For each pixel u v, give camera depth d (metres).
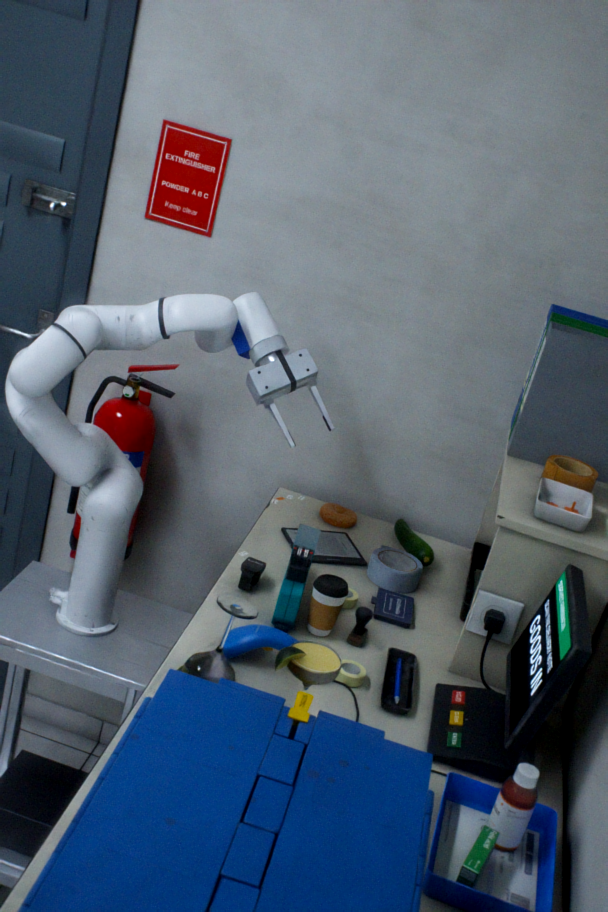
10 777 2.474
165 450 2.718
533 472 2.187
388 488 2.632
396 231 2.428
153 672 2.186
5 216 2.720
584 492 2.060
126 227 2.549
